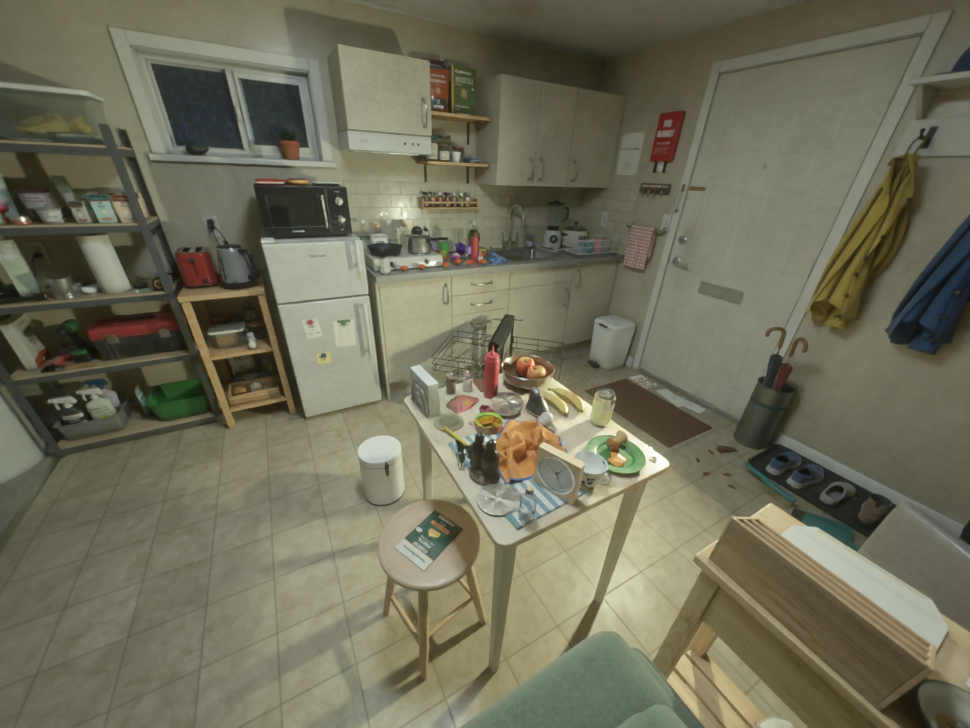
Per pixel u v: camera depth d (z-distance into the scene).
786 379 2.063
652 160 2.643
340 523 1.716
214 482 1.910
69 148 1.561
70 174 1.815
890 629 0.536
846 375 1.982
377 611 1.380
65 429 2.020
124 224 1.744
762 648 0.669
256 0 1.857
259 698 1.143
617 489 0.973
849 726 0.571
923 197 1.624
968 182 1.513
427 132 2.213
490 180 2.620
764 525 0.754
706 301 2.556
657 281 2.841
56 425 2.019
